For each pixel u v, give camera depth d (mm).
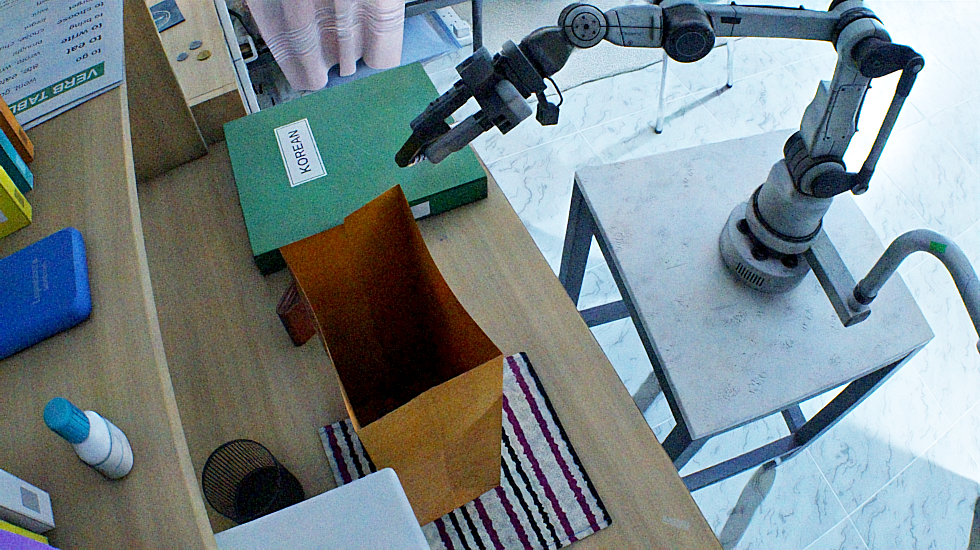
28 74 469
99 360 326
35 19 520
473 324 425
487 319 785
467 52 2191
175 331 773
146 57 760
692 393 801
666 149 1942
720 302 873
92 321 339
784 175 774
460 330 472
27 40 500
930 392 1482
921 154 1967
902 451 1397
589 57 2170
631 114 2024
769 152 1030
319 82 1807
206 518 294
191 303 796
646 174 999
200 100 921
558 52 577
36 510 260
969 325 1589
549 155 1924
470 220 866
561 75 2111
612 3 2359
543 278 816
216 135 981
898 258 658
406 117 913
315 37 1716
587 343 767
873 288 714
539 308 793
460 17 2292
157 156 892
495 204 880
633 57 2170
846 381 838
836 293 778
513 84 581
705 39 566
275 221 813
